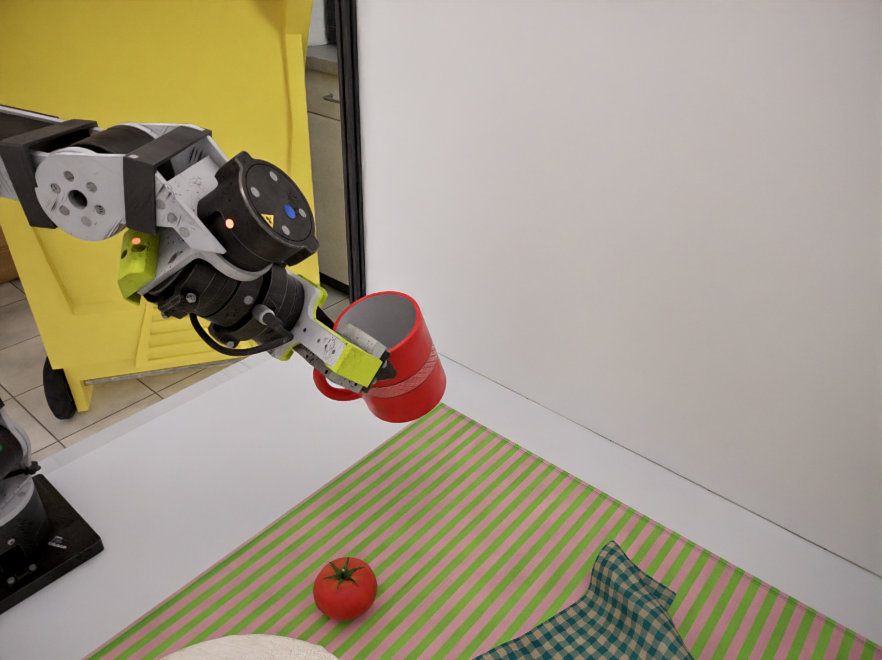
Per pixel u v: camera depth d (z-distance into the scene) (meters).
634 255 0.722
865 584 0.677
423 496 0.756
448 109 0.808
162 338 1.860
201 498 0.743
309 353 0.480
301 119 1.681
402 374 0.561
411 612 0.631
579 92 0.689
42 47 1.445
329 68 2.093
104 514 0.719
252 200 0.385
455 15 0.749
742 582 0.673
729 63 0.586
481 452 0.821
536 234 0.797
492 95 0.759
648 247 0.708
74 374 1.892
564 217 0.761
